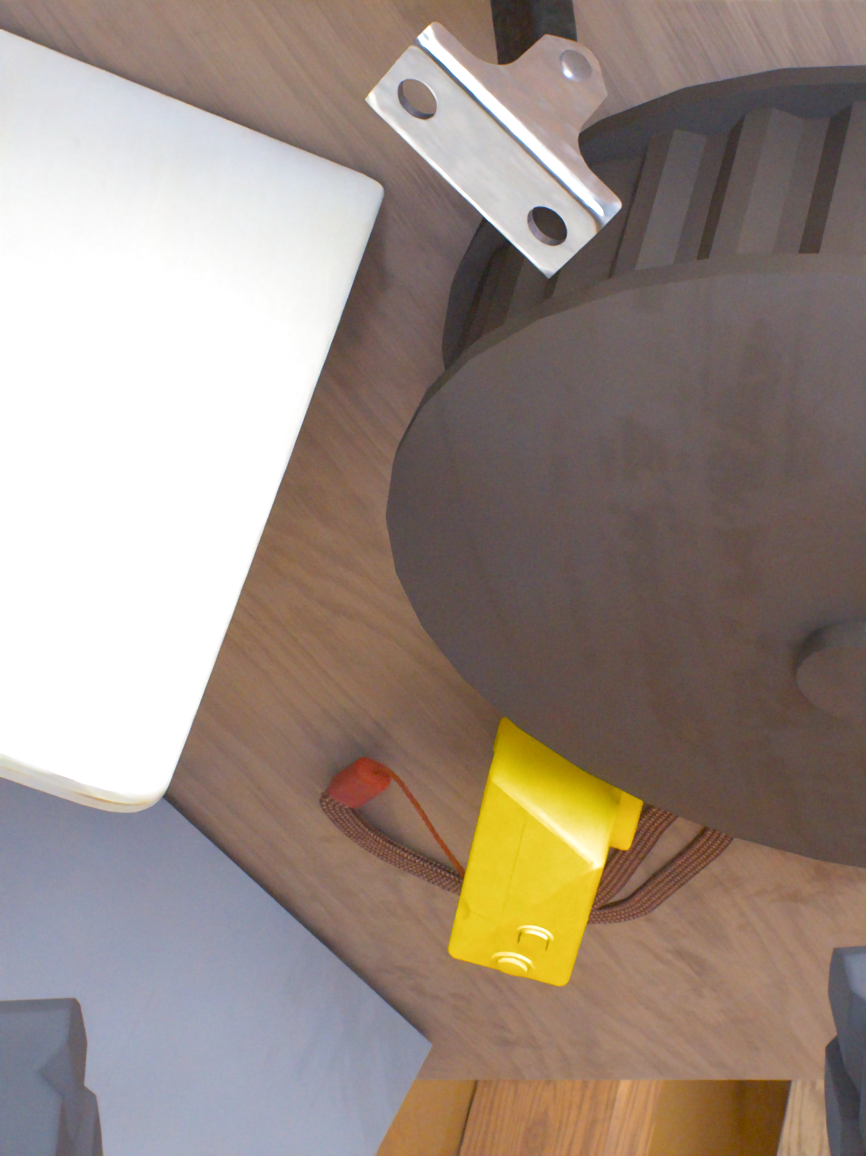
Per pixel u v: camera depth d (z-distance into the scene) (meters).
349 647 0.587
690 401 0.404
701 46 0.412
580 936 0.564
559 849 0.540
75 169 0.437
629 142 0.428
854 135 0.404
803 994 0.670
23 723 0.385
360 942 0.711
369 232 0.449
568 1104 1.281
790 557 0.428
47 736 0.385
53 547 0.400
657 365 0.402
